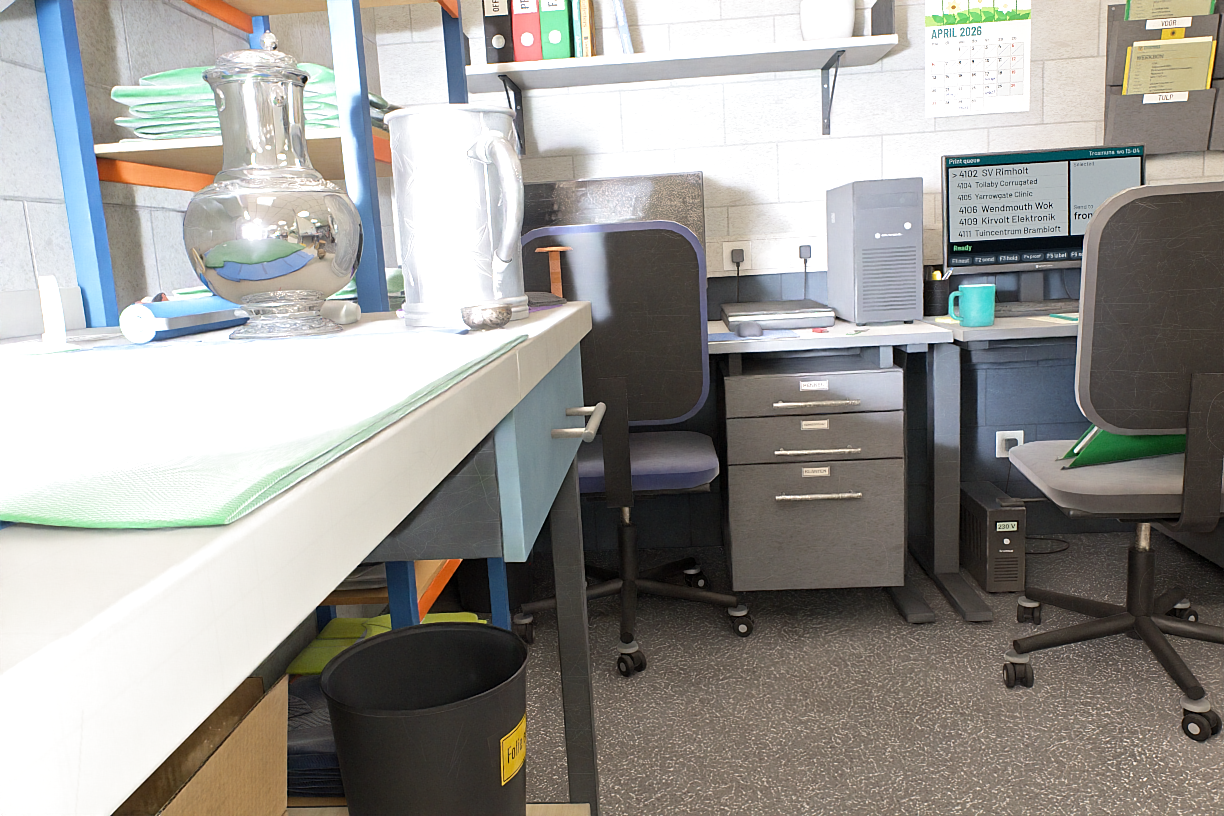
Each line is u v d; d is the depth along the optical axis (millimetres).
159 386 491
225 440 337
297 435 346
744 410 2243
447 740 1055
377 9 2832
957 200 2566
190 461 305
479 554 749
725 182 2855
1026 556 2794
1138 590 2007
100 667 185
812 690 2042
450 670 1282
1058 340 2479
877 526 2272
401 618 1419
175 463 301
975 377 2909
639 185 2622
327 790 1558
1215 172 2761
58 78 1310
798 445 2250
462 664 1279
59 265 1329
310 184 893
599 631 2426
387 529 367
